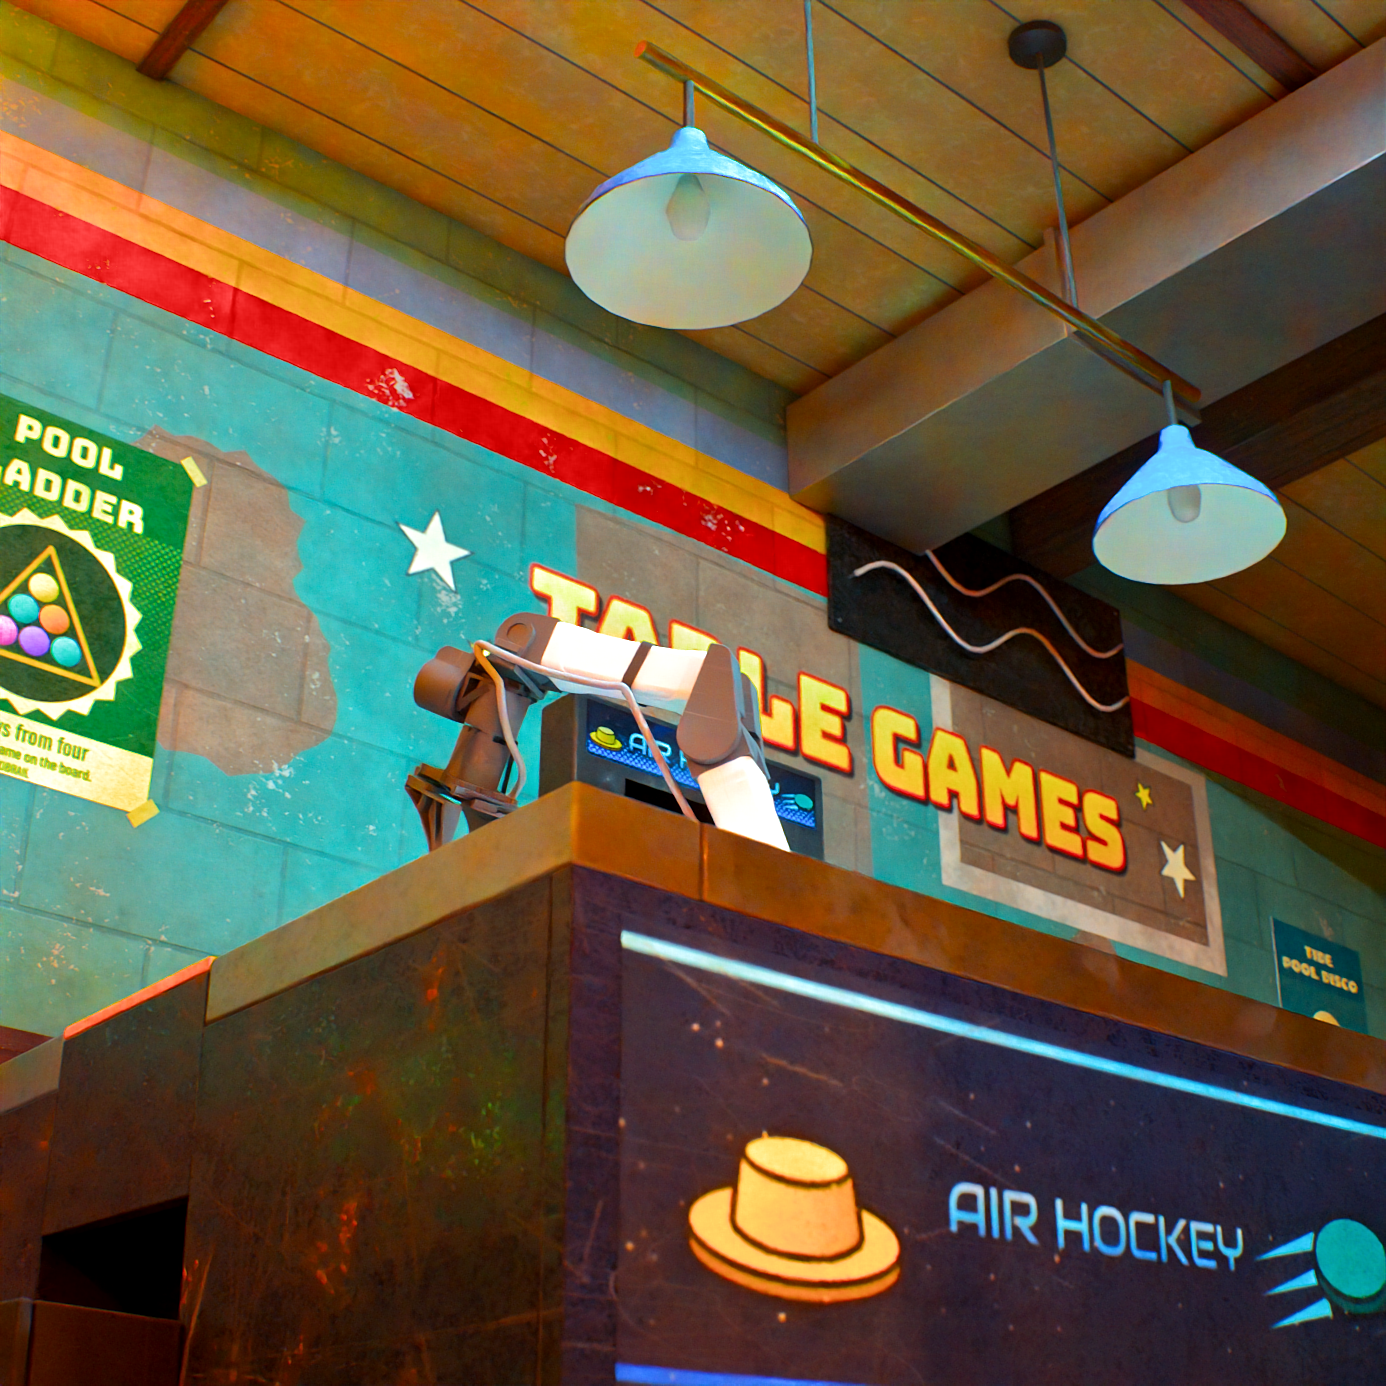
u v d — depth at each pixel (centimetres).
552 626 196.4
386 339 332.1
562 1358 92.4
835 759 371.7
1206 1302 128.1
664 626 353.1
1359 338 376.6
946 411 362.5
